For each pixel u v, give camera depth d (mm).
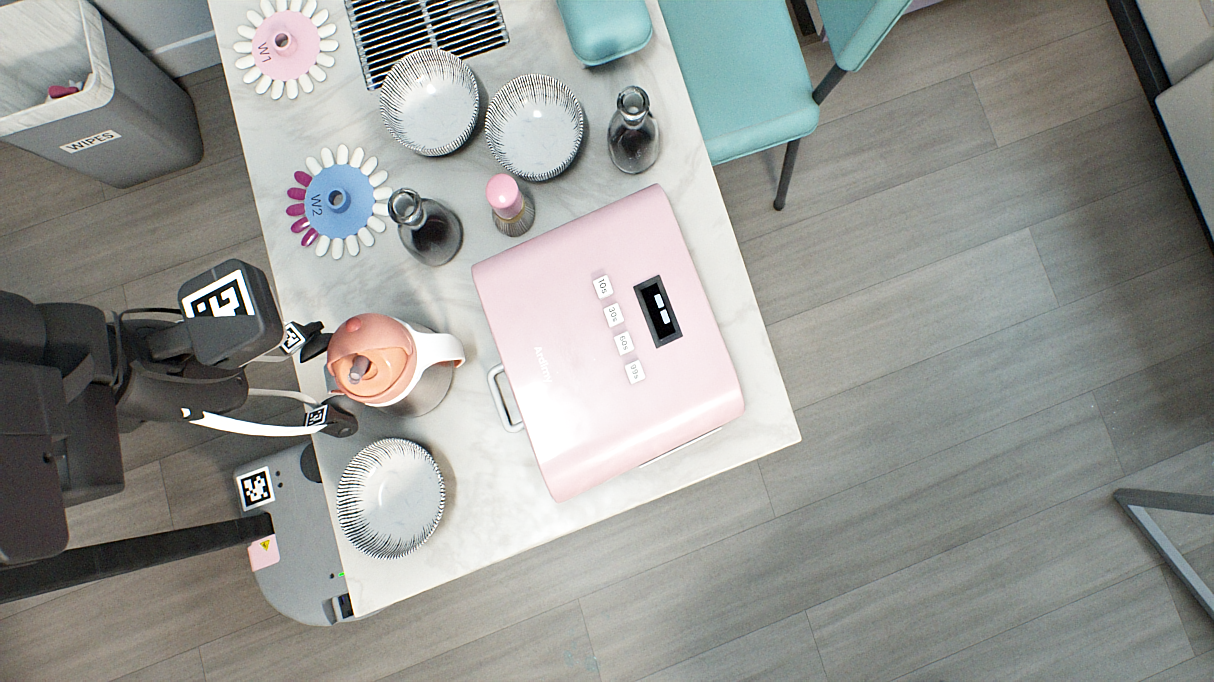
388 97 741
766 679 1429
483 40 789
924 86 1622
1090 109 1629
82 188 1520
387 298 744
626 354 636
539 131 771
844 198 1577
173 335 425
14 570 752
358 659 1407
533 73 739
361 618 1313
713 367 637
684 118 784
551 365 632
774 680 1429
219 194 1529
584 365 633
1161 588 1482
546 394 629
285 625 1411
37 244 1500
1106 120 1626
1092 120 1625
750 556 1462
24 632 1392
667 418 632
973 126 1612
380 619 1419
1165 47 1573
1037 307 1558
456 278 750
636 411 629
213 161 1538
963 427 1515
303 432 559
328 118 769
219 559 1424
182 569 1419
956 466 1503
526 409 626
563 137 769
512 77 783
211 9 782
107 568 878
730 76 1105
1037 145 1612
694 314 643
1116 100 1634
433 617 1423
